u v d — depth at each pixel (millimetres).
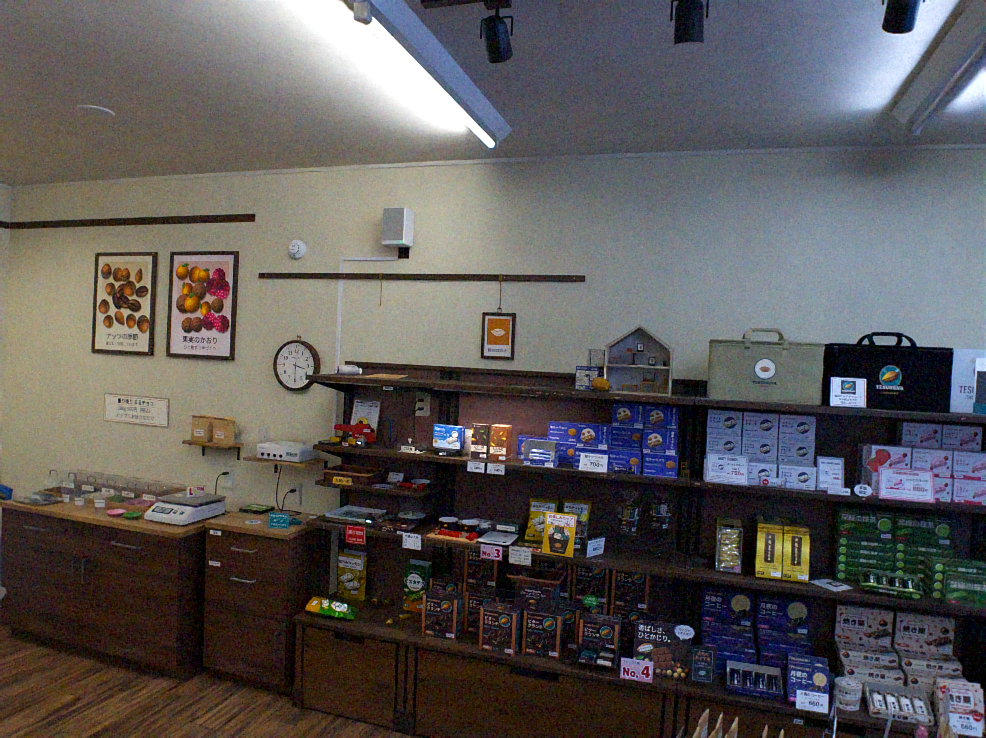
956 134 2622
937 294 2763
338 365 3608
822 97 2357
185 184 3925
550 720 2845
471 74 2333
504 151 3212
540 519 3155
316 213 3655
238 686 3389
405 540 3106
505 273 3333
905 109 2338
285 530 3303
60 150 3474
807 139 2805
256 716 3119
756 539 2773
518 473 3295
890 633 2746
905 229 2799
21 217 4339
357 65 2296
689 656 2777
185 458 3928
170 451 3962
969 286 2727
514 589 3201
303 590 3393
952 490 2537
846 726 2761
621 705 2754
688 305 3070
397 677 3070
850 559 2709
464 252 3397
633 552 3010
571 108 2610
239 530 3327
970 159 2722
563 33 1999
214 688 3352
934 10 1728
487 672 2930
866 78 2176
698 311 3057
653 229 3116
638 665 2722
